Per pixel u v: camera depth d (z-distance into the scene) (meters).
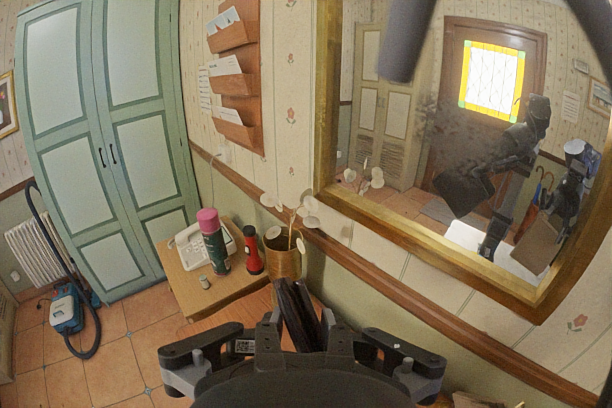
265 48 0.499
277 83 0.510
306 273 0.697
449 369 0.369
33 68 0.479
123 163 1.082
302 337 0.144
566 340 0.163
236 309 0.585
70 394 0.553
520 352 0.235
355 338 0.124
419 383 0.075
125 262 1.259
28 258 0.907
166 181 1.306
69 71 0.658
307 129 0.487
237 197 0.932
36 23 0.361
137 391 0.791
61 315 0.872
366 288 0.506
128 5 0.713
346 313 0.603
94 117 0.863
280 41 0.452
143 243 1.318
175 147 1.267
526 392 0.213
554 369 0.171
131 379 0.844
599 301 0.121
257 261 0.737
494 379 0.278
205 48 0.765
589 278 0.141
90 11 0.578
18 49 0.344
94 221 1.038
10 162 0.732
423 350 0.093
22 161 0.823
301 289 0.174
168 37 0.959
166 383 0.071
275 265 0.497
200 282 0.668
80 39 0.621
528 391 0.209
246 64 0.568
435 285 0.360
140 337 1.112
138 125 1.064
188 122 1.220
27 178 0.890
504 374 0.260
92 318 1.115
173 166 1.310
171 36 0.967
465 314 0.321
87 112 0.824
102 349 0.942
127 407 0.679
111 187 1.064
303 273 0.712
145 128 1.099
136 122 1.049
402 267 0.408
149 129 1.118
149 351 1.044
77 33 0.594
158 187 1.282
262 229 0.839
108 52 0.773
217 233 0.660
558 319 0.181
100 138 0.929
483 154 0.232
